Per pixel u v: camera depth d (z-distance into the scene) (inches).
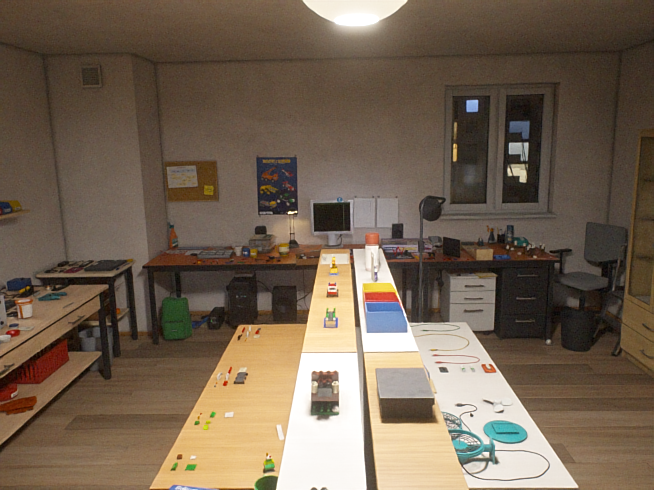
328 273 98.44
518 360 172.83
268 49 182.14
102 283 195.32
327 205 207.36
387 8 54.99
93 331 177.53
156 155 206.74
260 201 215.48
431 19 141.11
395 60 204.26
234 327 206.49
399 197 214.00
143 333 201.68
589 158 209.43
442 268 204.17
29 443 130.75
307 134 210.21
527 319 187.93
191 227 218.27
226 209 216.54
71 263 191.68
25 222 172.27
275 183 213.99
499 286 189.86
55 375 148.04
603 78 203.76
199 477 67.95
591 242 206.15
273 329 120.46
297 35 158.82
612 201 209.82
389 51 191.52
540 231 215.24
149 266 185.97
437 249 202.78
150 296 189.24
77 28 143.78
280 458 71.61
